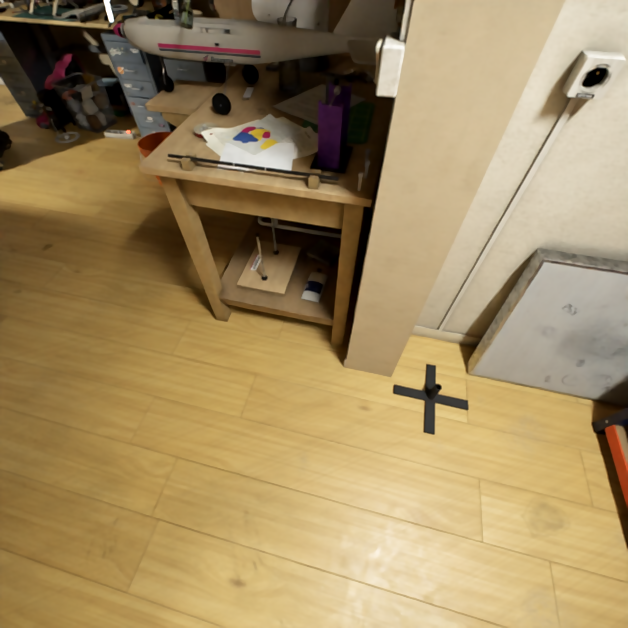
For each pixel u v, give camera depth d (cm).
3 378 138.9
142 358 144.9
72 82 261.7
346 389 136.4
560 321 111.5
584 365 121.8
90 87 251.0
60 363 143.2
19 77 257.4
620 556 103.0
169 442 123.4
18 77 257.6
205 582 99.0
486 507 111.0
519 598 96.9
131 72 217.1
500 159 85.0
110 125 276.2
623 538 105.8
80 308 161.4
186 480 115.7
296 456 120.6
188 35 104.3
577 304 105.8
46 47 260.8
